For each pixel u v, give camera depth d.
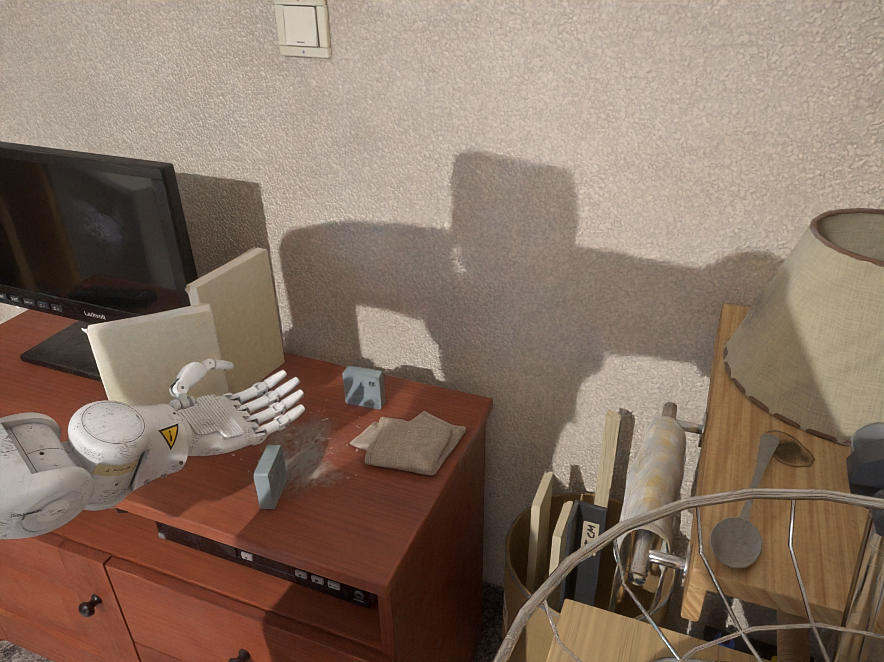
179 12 1.052
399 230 1.095
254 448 0.989
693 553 0.572
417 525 0.861
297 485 0.923
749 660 0.527
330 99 1.029
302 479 0.933
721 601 1.219
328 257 1.173
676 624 1.286
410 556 0.882
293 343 1.301
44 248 1.115
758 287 0.930
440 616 1.072
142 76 1.134
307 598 0.971
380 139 1.031
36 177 1.042
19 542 1.099
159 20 1.072
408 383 1.126
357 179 1.078
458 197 1.029
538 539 1.058
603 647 0.538
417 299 1.147
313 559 0.816
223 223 1.222
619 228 0.962
